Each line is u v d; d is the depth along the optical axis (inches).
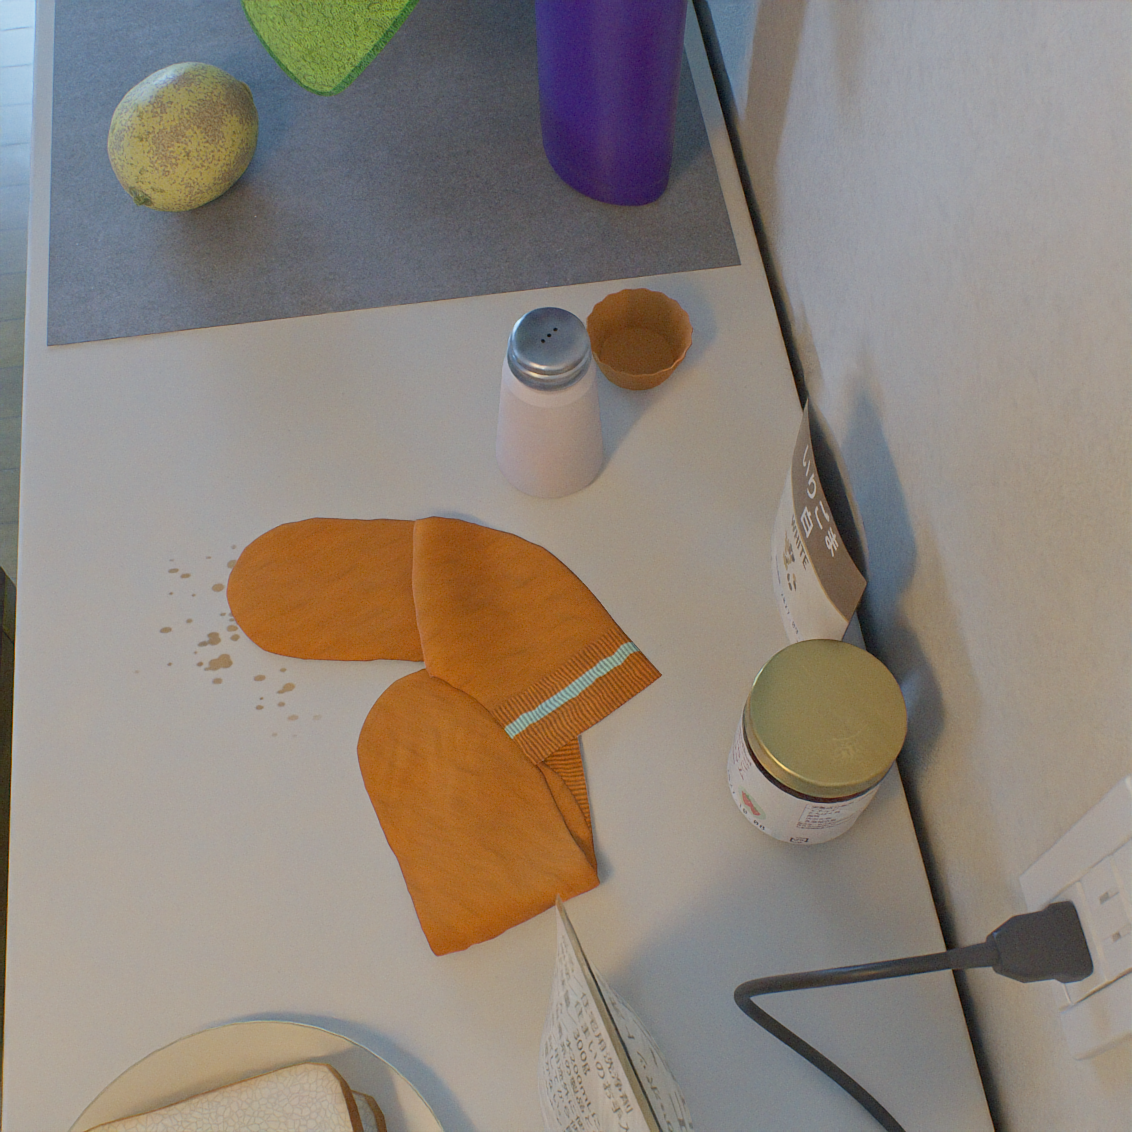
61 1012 25.17
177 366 31.53
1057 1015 21.88
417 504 29.93
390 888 26.20
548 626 28.54
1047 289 18.99
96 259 32.85
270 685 28.05
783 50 30.31
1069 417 18.83
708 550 29.44
